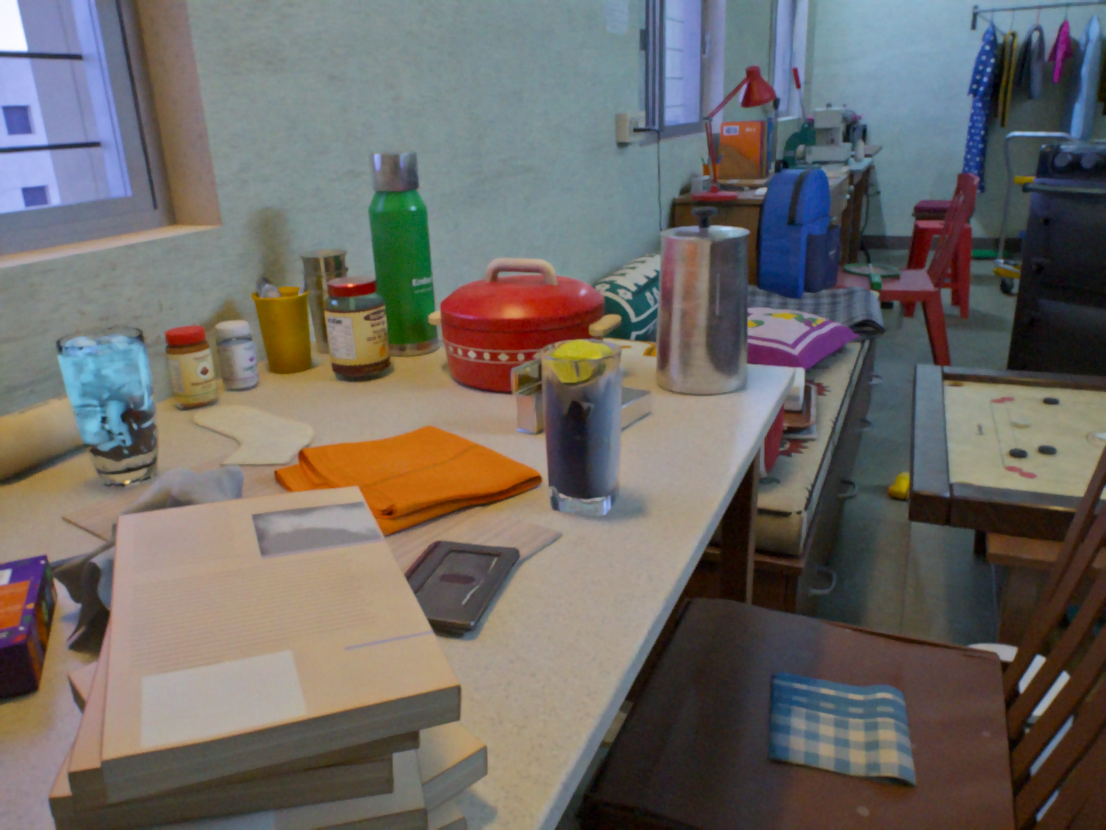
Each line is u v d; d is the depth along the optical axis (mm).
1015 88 5767
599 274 2643
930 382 1948
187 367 1072
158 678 369
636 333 2236
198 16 1152
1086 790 731
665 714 999
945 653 1104
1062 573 993
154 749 329
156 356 1146
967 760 925
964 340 4010
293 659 387
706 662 1085
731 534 1203
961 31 5783
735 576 1222
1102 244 2631
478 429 991
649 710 1011
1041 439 1658
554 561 699
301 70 1344
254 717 350
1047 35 5606
